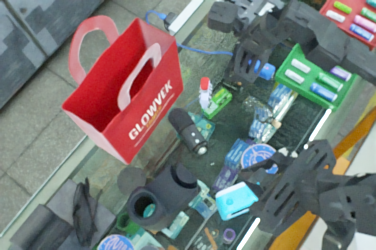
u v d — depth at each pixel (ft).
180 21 3.264
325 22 1.829
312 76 2.899
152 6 7.246
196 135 2.652
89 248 2.498
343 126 5.970
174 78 2.626
